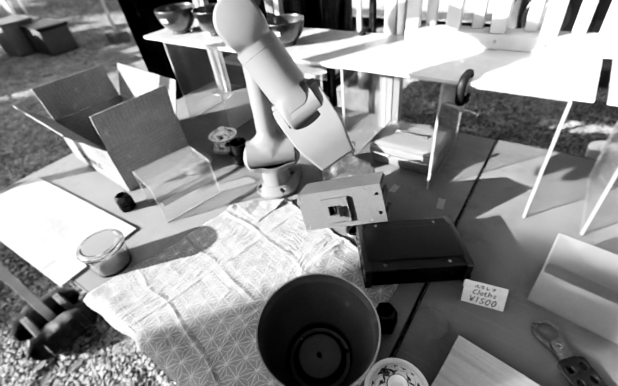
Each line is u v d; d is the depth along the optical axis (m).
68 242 0.777
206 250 0.722
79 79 1.022
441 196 0.779
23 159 2.423
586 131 2.014
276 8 1.008
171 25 1.007
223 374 0.525
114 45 4.485
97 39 4.818
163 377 1.189
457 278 0.604
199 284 0.657
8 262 1.666
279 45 0.489
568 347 0.504
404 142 0.850
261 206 0.803
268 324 0.493
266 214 0.786
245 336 0.567
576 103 2.268
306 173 0.895
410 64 0.694
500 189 0.778
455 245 0.609
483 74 0.624
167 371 0.559
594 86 0.549
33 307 1.228
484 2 0.693
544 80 0.582
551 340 0.513
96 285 0.683
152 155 0.924
